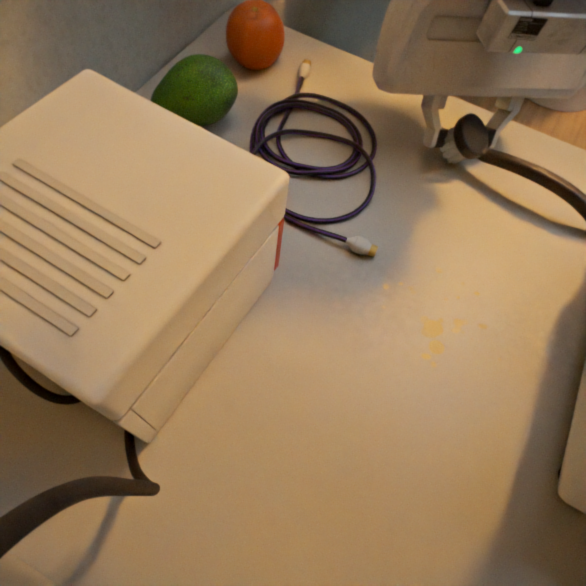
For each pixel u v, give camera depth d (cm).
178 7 41.9
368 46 111.0
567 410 31.0
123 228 20.6
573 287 35.8
